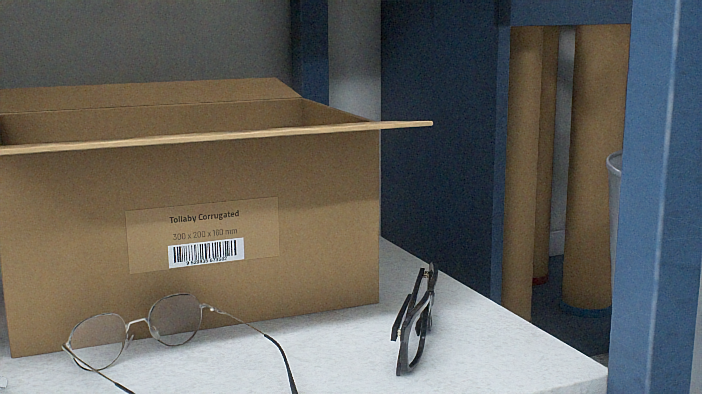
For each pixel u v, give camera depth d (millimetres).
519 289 1048
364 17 1165
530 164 1016
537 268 1237
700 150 519
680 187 519
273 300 684
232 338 649
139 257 634
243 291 672
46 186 598
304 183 672
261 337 651
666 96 503
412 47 1092
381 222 1237
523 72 984
